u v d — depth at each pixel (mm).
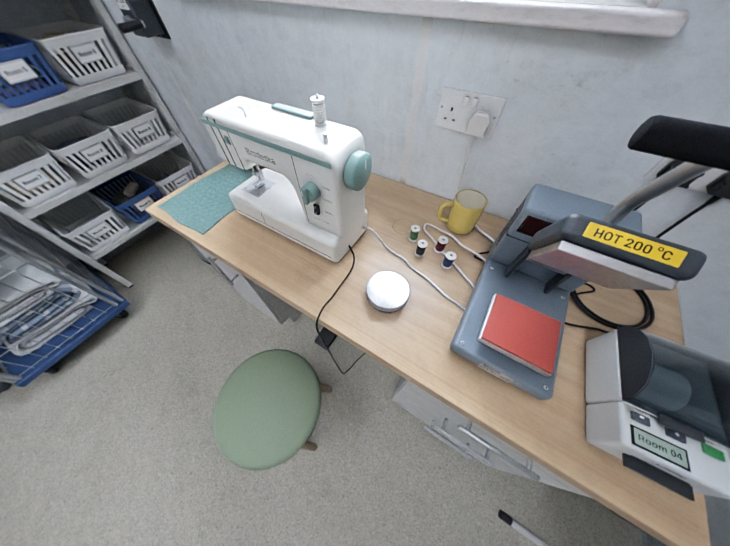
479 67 502
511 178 622
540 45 435
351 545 877
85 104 1292
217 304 1461
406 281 549
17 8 1022
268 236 683
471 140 589
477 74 511
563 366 465
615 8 353
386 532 893
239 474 999
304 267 617
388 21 529
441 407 648
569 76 443
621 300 542
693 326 638
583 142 497
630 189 510
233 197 664
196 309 1445
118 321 1412
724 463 321
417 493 953
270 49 731
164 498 962
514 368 428
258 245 664
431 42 515
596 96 442
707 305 586
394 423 1089
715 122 393
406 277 592
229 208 754
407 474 986
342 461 1016
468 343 455
